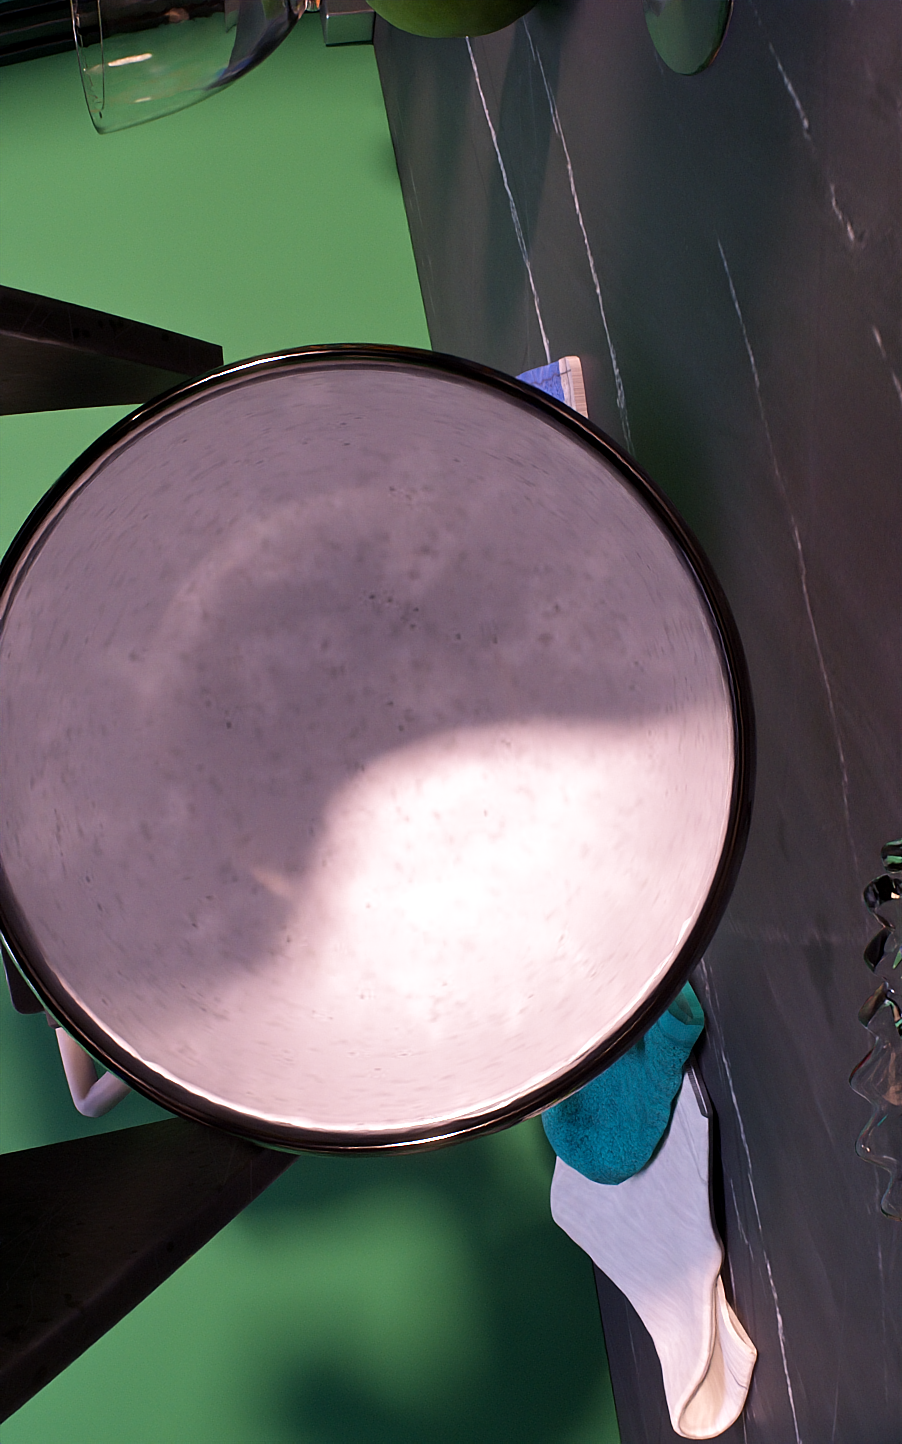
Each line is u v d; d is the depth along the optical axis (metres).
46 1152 0.120
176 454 0.120
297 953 0.161
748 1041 0.330
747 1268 0.355
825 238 0.200
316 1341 0.619
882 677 0.219
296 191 0.680
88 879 0.136
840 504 0.222
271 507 0.153
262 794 0.167
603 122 0.303
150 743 0.158
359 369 0.103
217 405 0.109
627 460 0.101
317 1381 0.617
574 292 0.372
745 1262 0.356
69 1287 0.091
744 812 0.104
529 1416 0.630
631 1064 0.429
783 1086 0.306
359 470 0.150
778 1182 0.317
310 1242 0.625
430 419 0.130
